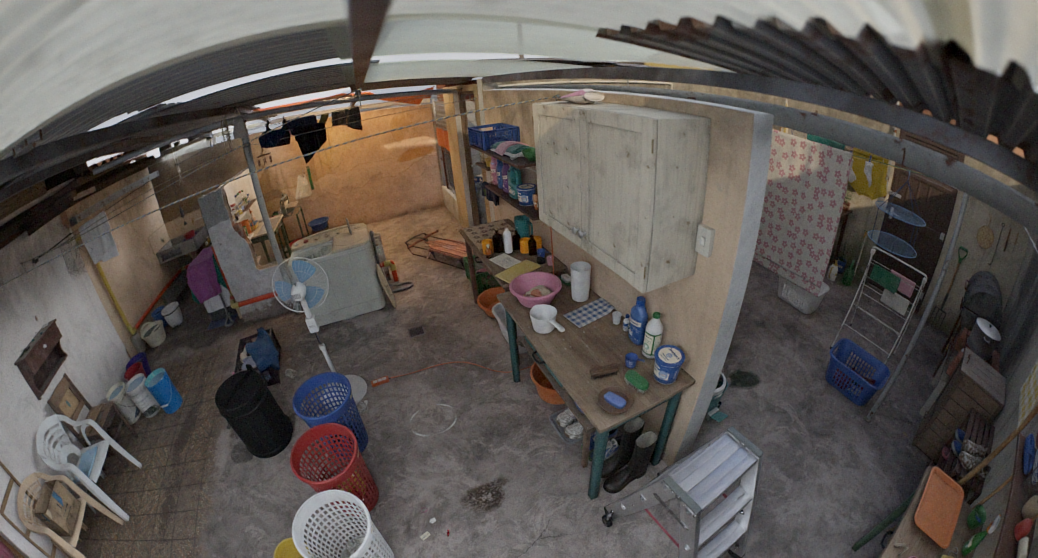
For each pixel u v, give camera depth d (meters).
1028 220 0.287
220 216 3.124
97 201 2.538
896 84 0.431
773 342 2.844
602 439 1.597
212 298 3.586
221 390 2.023
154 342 3.241
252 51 0.774
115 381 2.388
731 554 1.423
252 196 4.590
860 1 0.211
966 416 1.064
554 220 1.989
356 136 5.390
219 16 0.352
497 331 3.364
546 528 1.774
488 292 3.720
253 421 1.997
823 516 1.432
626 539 1.657
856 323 2.843
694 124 1.172
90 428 1.499
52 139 0.579
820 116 1.005
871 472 1.535
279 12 0.444
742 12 0.469
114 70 0.318
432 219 5.977
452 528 1.793
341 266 3.370
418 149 5.920
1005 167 0.286
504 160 2.403
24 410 0.860
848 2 0.251
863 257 3.413
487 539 1.731
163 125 1.254
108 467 1.643
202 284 3.429
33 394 1.034
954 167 0.513
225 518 1.637
